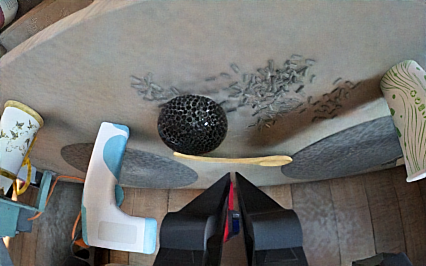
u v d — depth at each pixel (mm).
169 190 634
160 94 184
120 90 177
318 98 192
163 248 65
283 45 134
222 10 110
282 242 61
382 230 443
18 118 175
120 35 122
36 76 145
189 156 318
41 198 476
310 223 512
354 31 115
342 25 112
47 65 135
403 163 480
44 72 142
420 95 109
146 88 177
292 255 57
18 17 671
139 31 121
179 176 456
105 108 204
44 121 226
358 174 562
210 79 166
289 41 130
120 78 162
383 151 350
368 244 433
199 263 58
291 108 205
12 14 581
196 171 428
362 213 491
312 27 118
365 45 125
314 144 295
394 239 414
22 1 599
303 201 553
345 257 432
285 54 142
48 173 530
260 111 213
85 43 123
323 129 255
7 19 563
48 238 551
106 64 145
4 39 506
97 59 139
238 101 198
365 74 154
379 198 501
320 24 115
